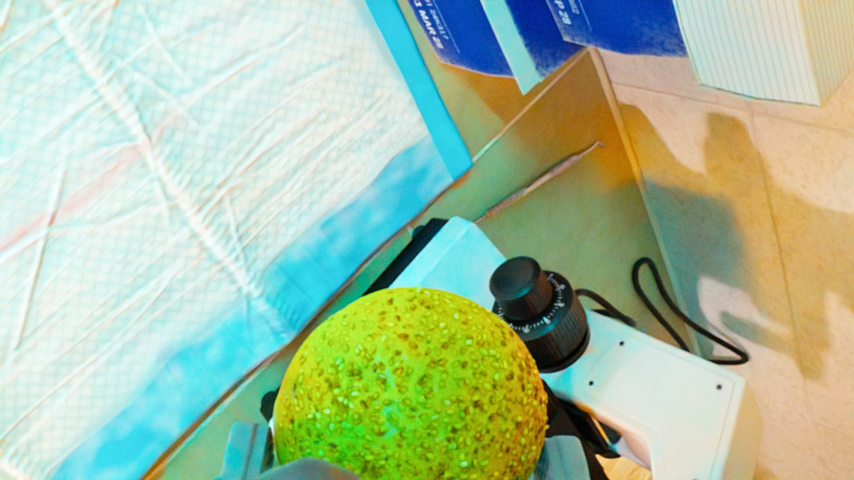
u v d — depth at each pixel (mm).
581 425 545
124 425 523
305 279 582
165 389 536
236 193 532
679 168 747
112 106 466
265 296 560
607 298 811
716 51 442
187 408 548
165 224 506
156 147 488
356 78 564
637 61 687
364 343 215
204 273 531
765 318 810
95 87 457
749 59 428
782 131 621
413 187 621
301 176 560
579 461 231
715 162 705
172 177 498
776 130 625
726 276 810
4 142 434
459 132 641
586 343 550
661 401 500
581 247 766
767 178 670
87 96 456
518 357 225
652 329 875
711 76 459
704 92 655
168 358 533
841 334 737
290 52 529
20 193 447
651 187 798
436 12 565
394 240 629
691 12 436
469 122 645
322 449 215
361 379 212
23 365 470
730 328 870
